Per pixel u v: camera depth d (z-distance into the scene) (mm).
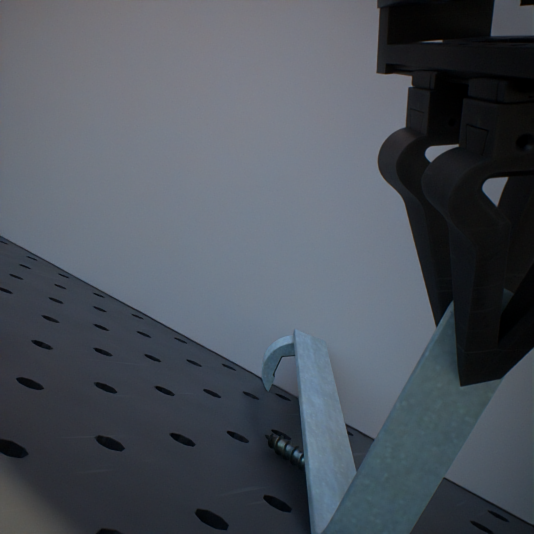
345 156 505
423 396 207
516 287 203
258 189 548
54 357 340
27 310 423
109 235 643
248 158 557
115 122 657
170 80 621
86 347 389
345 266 493
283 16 554
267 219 539
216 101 585
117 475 226
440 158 170
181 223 591
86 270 655
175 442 285
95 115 676
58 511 186
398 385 459
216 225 568
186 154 598
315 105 526
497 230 161
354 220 494
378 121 492
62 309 473
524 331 185
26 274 559
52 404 270
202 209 579
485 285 172
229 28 587
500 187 436
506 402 418
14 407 249
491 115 152
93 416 275
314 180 518
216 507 234
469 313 180
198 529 210
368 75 502
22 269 576
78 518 186
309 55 535
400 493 217
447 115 190
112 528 188
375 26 503
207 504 233
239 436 338
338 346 489
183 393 375
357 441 437
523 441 409
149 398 336
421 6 223
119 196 641
